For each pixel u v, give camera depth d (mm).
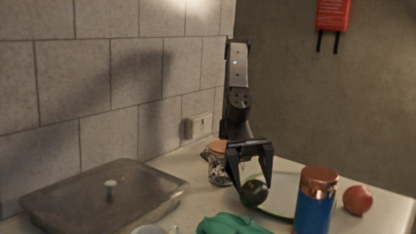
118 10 935
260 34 2472
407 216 960
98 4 882
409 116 2034
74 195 821
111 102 984
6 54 729
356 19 2094
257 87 2568
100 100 951
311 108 2364
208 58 1318
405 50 1979
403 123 2059
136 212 772
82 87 896
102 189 857
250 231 803
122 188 868
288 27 2345
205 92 1350
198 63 1274
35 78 791
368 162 2218
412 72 1981
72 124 896
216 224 826
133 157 1104
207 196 983
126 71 1004
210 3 1255
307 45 2295
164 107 1173
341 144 2295
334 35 2185
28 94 785
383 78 2073
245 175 1128
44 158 852
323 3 2135
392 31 1998
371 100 2135
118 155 1050
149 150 1158
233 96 866
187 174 1104
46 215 732
